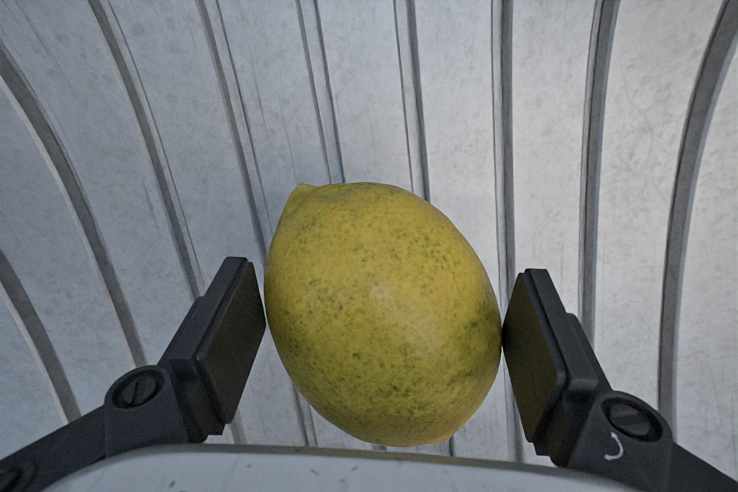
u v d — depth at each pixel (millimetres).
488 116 233
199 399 98
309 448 67
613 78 229
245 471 62
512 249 259
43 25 220
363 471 61
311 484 60
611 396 89
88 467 65
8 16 219
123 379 92
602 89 232
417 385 111
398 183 243
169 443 80
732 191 249
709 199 250
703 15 223
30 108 236
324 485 60
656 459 79
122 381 92
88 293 262
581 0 218
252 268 124
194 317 102
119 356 275
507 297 280
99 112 230
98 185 242
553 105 232
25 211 246
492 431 299
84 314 266
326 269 111
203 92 227
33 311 275
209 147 236
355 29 219
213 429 111
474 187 245
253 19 217
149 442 81
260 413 292
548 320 102
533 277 114
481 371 121
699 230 256
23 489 82
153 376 95
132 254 254
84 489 62
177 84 226
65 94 228
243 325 119
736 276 265
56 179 241
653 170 244
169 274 259
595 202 251
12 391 281
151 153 241
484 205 248
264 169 240
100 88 227
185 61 223
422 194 258
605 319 273
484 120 234
